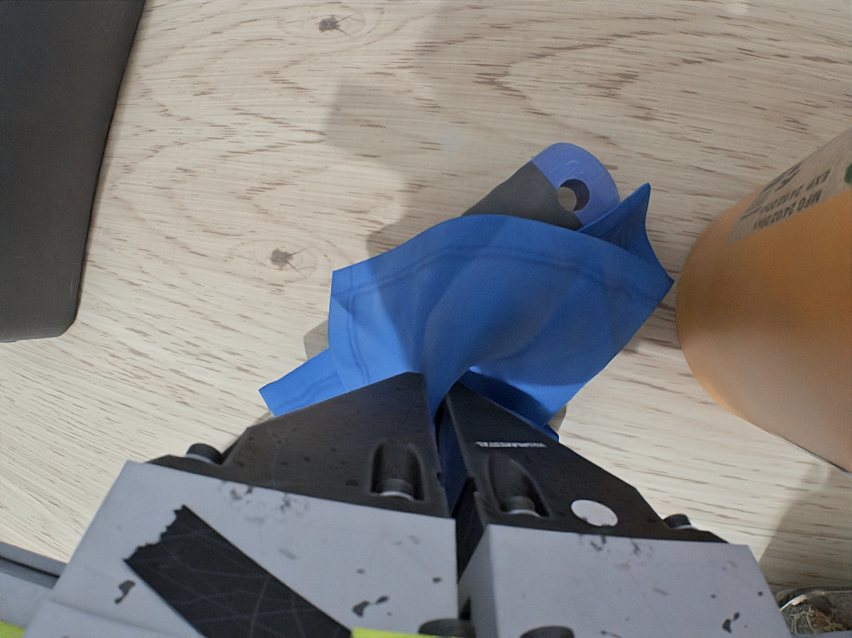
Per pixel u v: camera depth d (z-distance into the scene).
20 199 0.172
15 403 0.225
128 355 0.207
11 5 0.145
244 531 0.053
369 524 0.058
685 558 0.062
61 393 0.217
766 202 0.099
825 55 0.148
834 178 0.067
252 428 0.077
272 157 0.193
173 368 0.201
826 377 0.066
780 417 0.094
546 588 0.055
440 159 0.178
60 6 0.165
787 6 0.151
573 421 0.167
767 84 0.153
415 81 0.181
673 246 0.160
